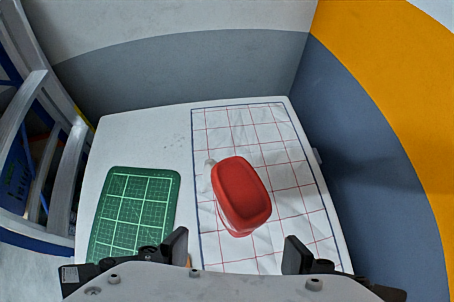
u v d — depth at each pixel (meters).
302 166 0.389
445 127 0.155
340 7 0.309
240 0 0.368
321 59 0.438
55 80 0.355
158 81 0.535
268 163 0.389
